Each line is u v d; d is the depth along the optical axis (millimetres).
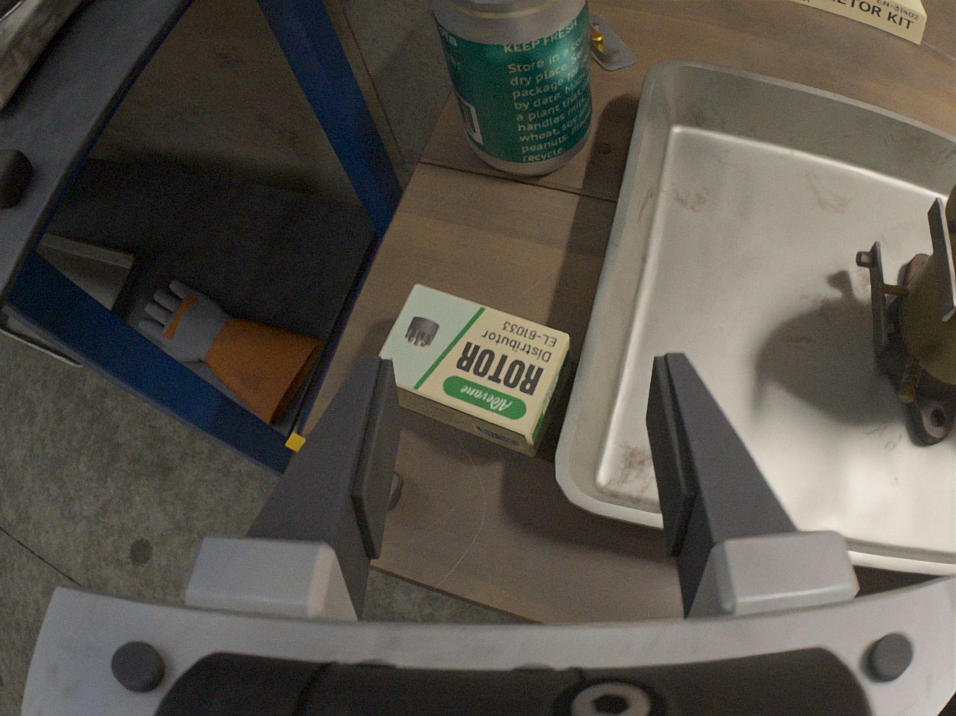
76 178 1389
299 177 1387
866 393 301
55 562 1287
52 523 1320
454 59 298
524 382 288
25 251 422
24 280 481
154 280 1245
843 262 326
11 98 487
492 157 354
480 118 327
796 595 77
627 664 63
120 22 493
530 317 342
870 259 297
